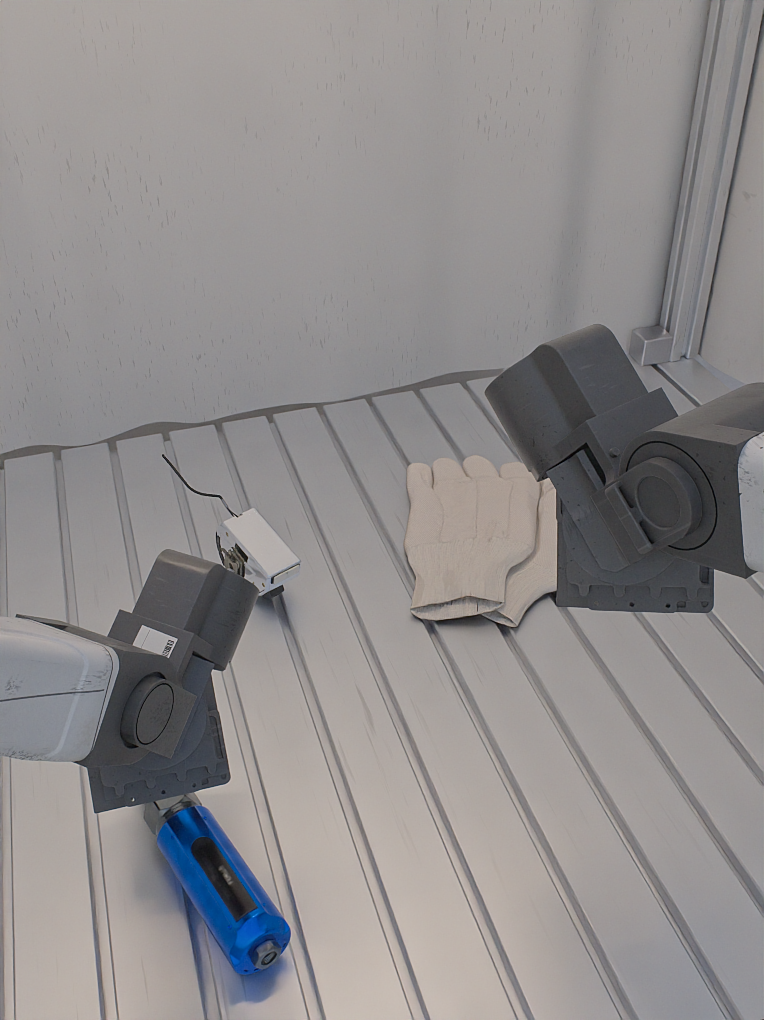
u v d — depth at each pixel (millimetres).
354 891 704
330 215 1100
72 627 523
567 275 1251
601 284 1275
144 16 942
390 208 1120
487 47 1061
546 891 701
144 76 972
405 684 859
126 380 1155
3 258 1035
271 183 1071
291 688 857
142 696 500
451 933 678
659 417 476
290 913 704
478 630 910
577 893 700
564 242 1216
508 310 1249
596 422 461
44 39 927
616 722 822
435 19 1023
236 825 748
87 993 648
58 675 452
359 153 1072
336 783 792
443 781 778
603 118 1152
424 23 1020
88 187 1019
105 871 719
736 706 834
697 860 719
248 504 1079
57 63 944
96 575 979
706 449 396
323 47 1000
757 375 1233
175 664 555
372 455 1139
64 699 458
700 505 407
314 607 938
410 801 763
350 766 790
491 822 747
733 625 911
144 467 1127
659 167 1188
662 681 858
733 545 403
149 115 994
